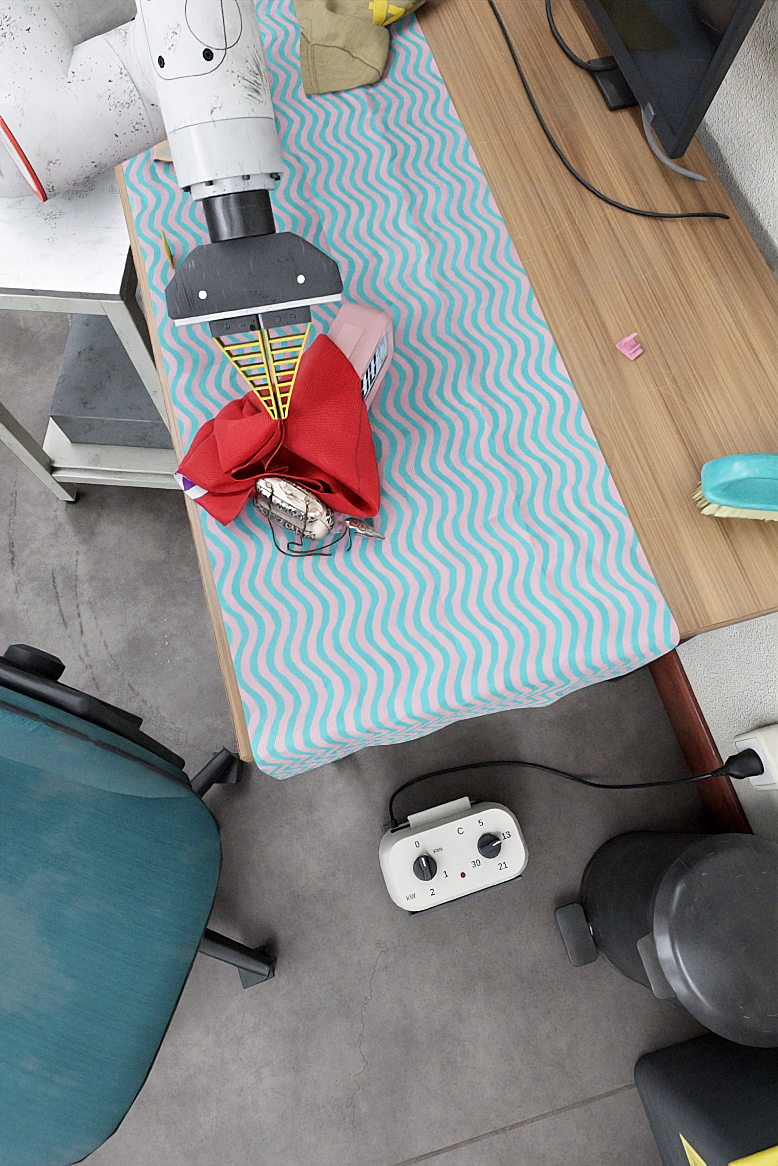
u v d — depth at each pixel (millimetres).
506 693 644
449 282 774
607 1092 1169
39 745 480
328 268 555
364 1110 1160
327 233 795
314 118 849
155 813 898
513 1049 1188
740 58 787
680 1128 966
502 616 655
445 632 650
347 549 674
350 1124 1154
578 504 691
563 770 1331
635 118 853
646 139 842
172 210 804
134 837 882
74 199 911
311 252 549
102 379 1304
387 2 874
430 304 764
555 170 826
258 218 531
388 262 783
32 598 1433
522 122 850
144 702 1368
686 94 600
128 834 883
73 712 487
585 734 1352
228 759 1255
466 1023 1200
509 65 880
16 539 1474
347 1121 1155
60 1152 793
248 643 646
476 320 759
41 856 877
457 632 650
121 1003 829
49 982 836
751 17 531
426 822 1107
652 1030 1197
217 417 672
